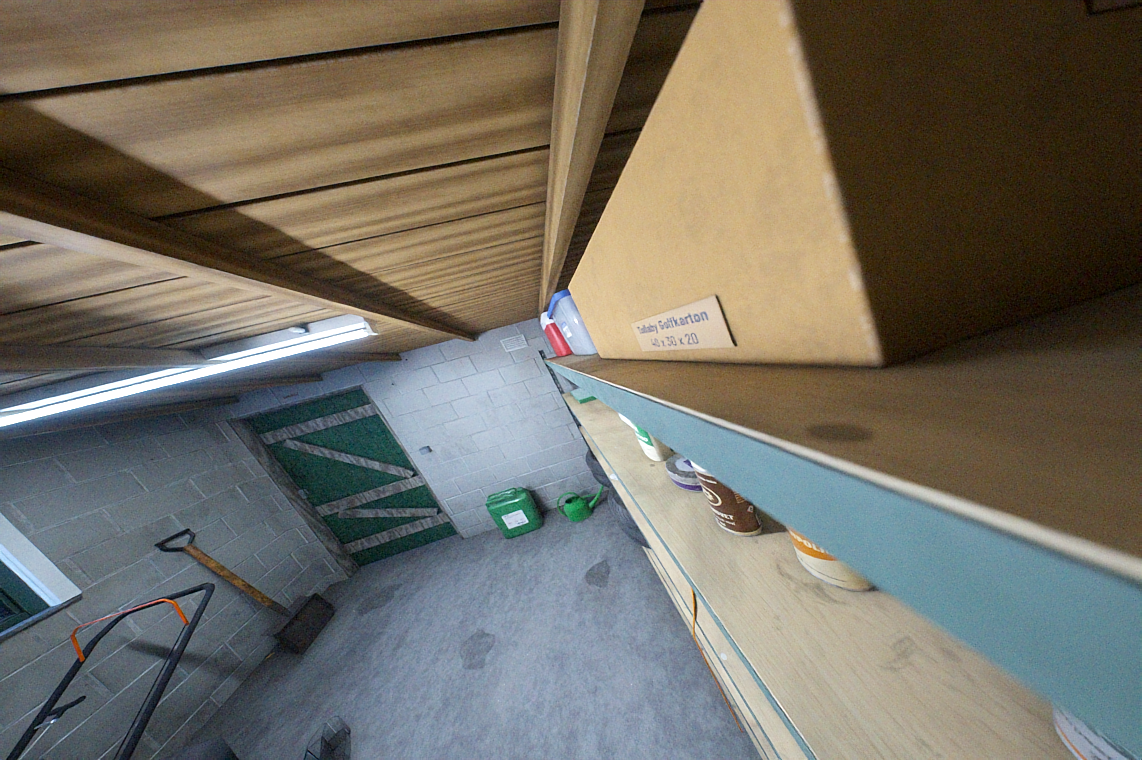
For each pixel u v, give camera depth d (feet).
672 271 0.564
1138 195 0.329
